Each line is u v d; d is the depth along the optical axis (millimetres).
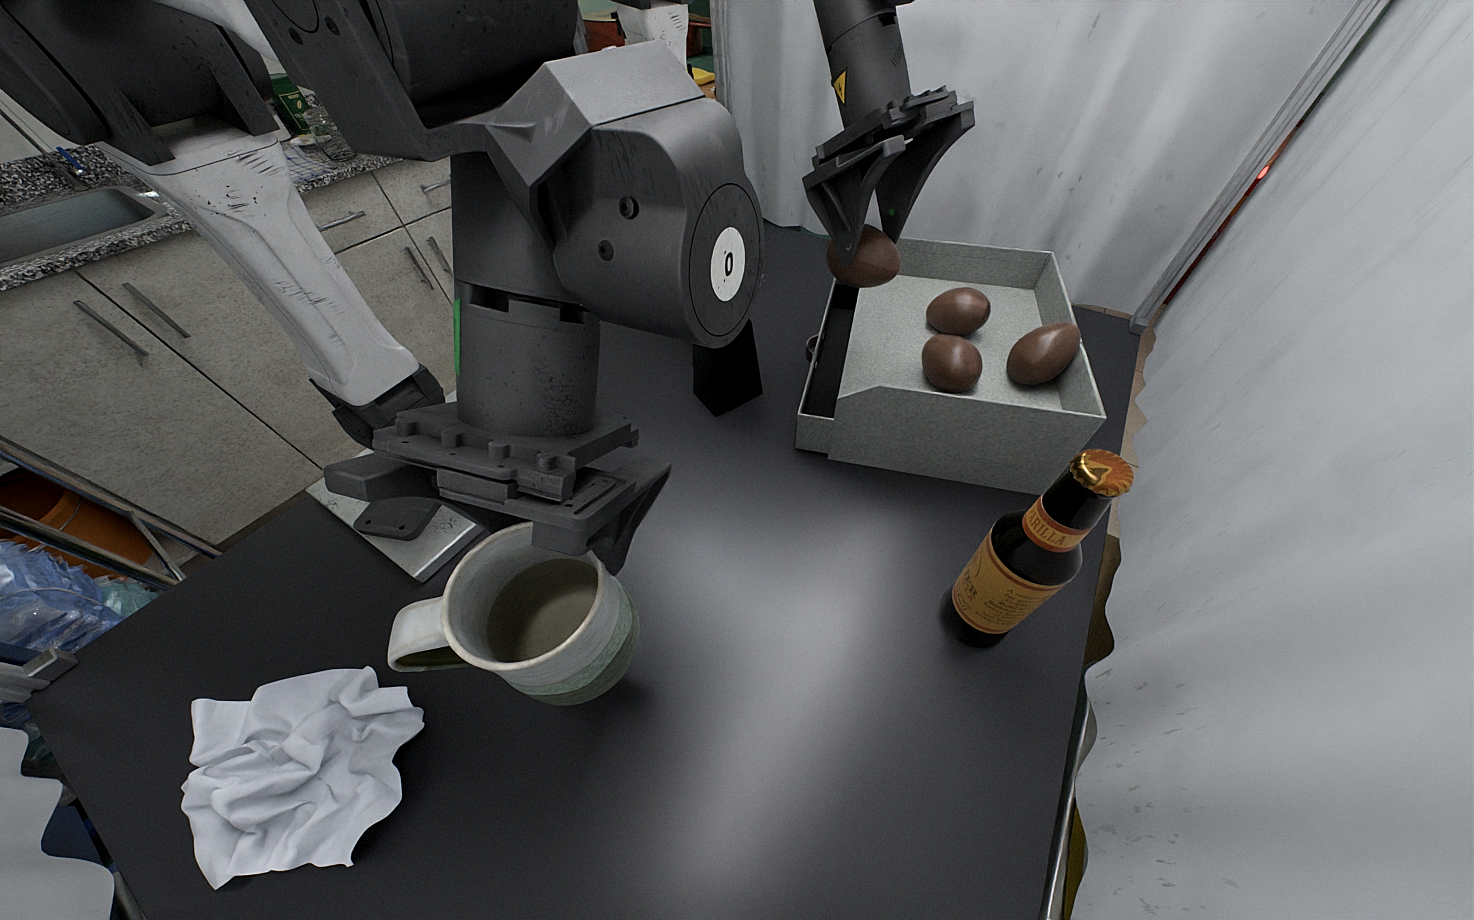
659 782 361
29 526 720
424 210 1458
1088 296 759
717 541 495
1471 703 161
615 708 394
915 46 668
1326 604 226
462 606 248
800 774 364
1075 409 484
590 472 214
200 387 1211
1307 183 454
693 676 410
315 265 319
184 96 236
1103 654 716
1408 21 422
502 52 139
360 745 376
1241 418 375
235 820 319
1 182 1103
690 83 138
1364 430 257
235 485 1356
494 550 263
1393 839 169
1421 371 244
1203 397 474
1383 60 435
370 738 377
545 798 356
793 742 378
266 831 334
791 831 342
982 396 528
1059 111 629
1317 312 345
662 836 341
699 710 393
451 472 172
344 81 124
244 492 1381
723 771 366
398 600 456
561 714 392
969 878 325
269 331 1276
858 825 344
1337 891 182
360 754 366
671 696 400
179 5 156
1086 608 446
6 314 937
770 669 413
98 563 800
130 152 233
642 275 142
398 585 466
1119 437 584
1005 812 348
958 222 796
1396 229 321
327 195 1258
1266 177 558
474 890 323
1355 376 288
